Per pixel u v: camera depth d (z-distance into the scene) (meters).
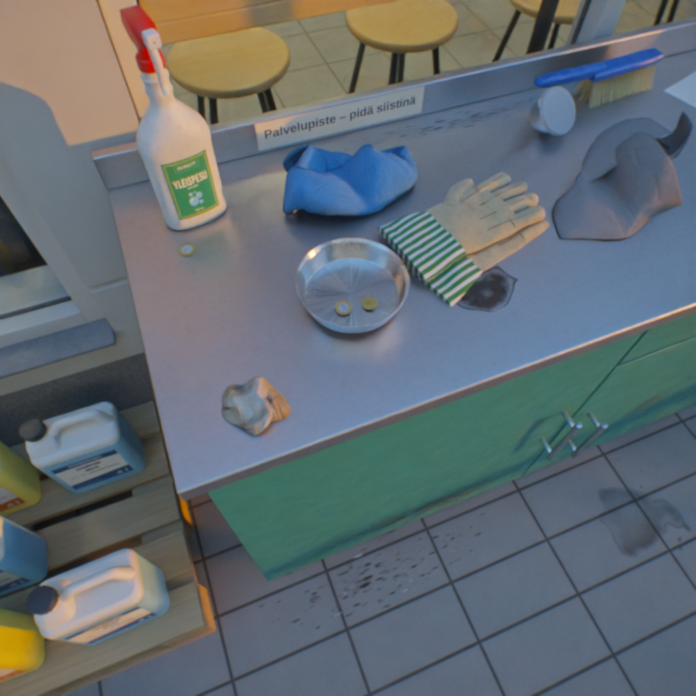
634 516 1.423
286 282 0.748
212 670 1.223
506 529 1.401
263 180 0.861
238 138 0.857
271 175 0.868
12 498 1.218
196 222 0.794
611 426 1.291
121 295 1.102
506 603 1.306
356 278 0.738
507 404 0.842
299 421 0.634
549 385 0.845
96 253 0.994
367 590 1.317
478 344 0.696
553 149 0.912
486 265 0.766
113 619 1.023
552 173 0.879
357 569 1.343
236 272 0.757
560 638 1.266
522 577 1.338
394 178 0.800
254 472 0.620
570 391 0.917
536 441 1.120
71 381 1.261
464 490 1.241
